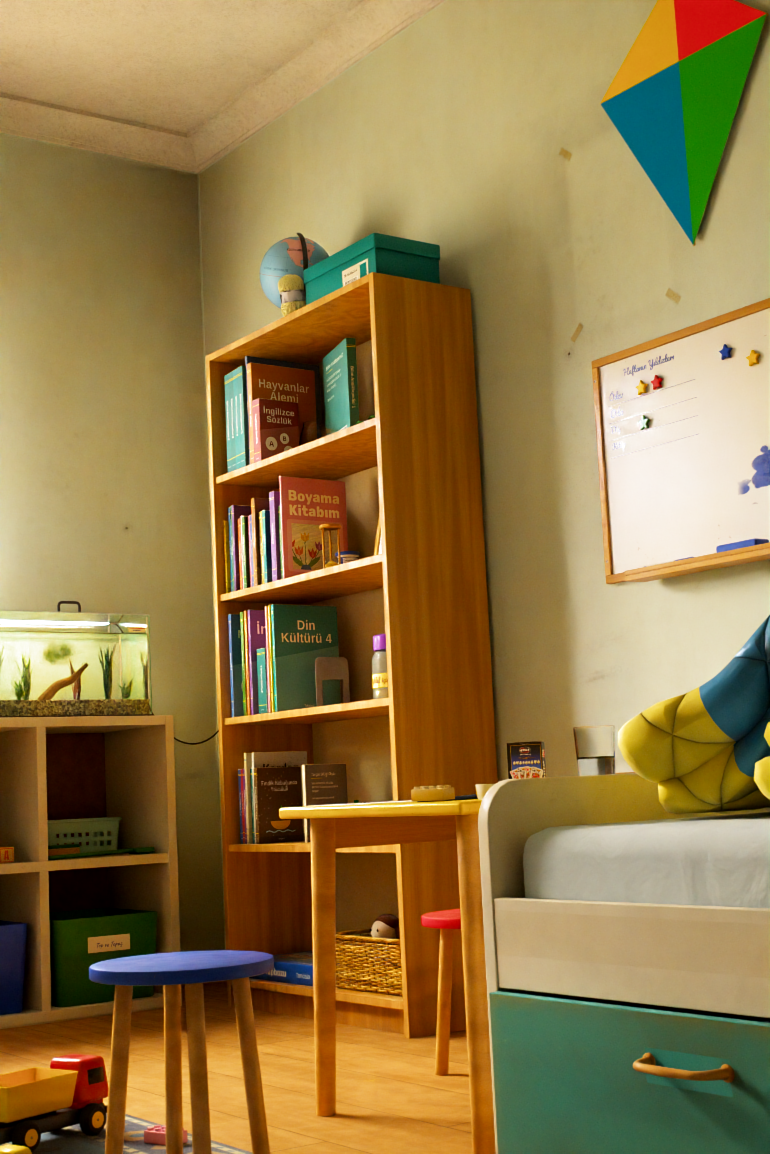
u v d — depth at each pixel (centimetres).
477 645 377.3
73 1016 407.7
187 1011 225.6
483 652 378.0
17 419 464.0
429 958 357.6
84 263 483.1
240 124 485.6
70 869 452.7
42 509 464.7
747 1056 183.9
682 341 332.2
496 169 386.6
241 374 425.5
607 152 354.7
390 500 368.2
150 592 481.3
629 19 350.4
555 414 365.8
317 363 444.9
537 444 370.6
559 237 366.8
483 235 389.8
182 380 497.3
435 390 380.2
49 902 447.9
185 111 484.5
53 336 474.0
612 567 347.0
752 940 186.5
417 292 381.0
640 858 205.9
